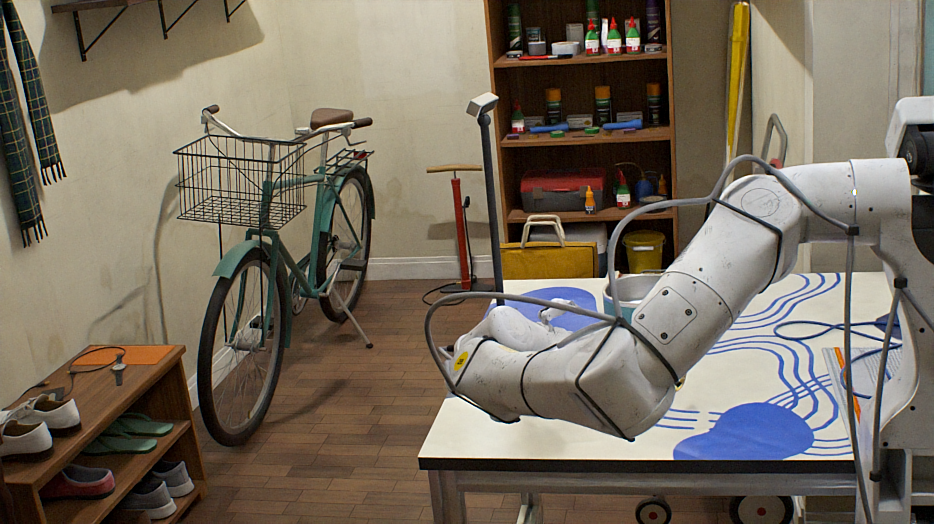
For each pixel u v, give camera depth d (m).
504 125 4.248
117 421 2.877
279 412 3.533
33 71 2.654
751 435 1.540
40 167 2.715
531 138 4.172
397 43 4.421
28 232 2.690
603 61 3.956
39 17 2.779
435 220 4.666
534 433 1.610
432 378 3.700
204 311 3.739
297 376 3.816
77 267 2.948
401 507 2.879
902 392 1.169
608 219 4.167
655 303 1.046
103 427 2.489
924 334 1.124
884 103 2.132
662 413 1.029
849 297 1.118
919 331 1.125
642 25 4.182
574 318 2.059
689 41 4.197
